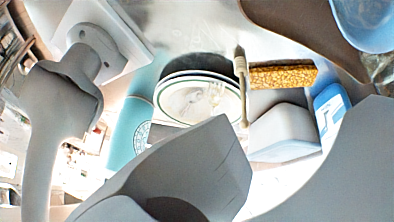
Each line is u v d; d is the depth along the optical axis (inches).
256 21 4.97
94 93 5.88
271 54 7.14
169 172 2.60
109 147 10.74
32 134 3.61
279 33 5.10
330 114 7.57
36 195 3.05
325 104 8.16
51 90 4.14
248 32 6.22
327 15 3.82
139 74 10.07
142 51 7.40
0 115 25.41
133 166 2.22
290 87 8.48
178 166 2.75
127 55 7.62
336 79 7.21
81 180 143.19
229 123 3.93
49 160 4.12
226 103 11.12
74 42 5.42
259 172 23.82
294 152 10.77
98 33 5.60
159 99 10.87
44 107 3.88
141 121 12.39
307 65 6.93
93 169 146.83
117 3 5.02
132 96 12.78
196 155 3.00
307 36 5.11
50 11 4.15
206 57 8.16
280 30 5.08
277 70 7.54
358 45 2.58
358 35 2.57
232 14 5.50
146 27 6.48
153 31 6.72
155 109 14.93
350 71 5.49
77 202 86.45
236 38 6.68
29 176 3.02
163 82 9.61
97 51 6.20
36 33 30.65
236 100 9.86
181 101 11.65
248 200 24.89
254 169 24.30
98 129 122.66
